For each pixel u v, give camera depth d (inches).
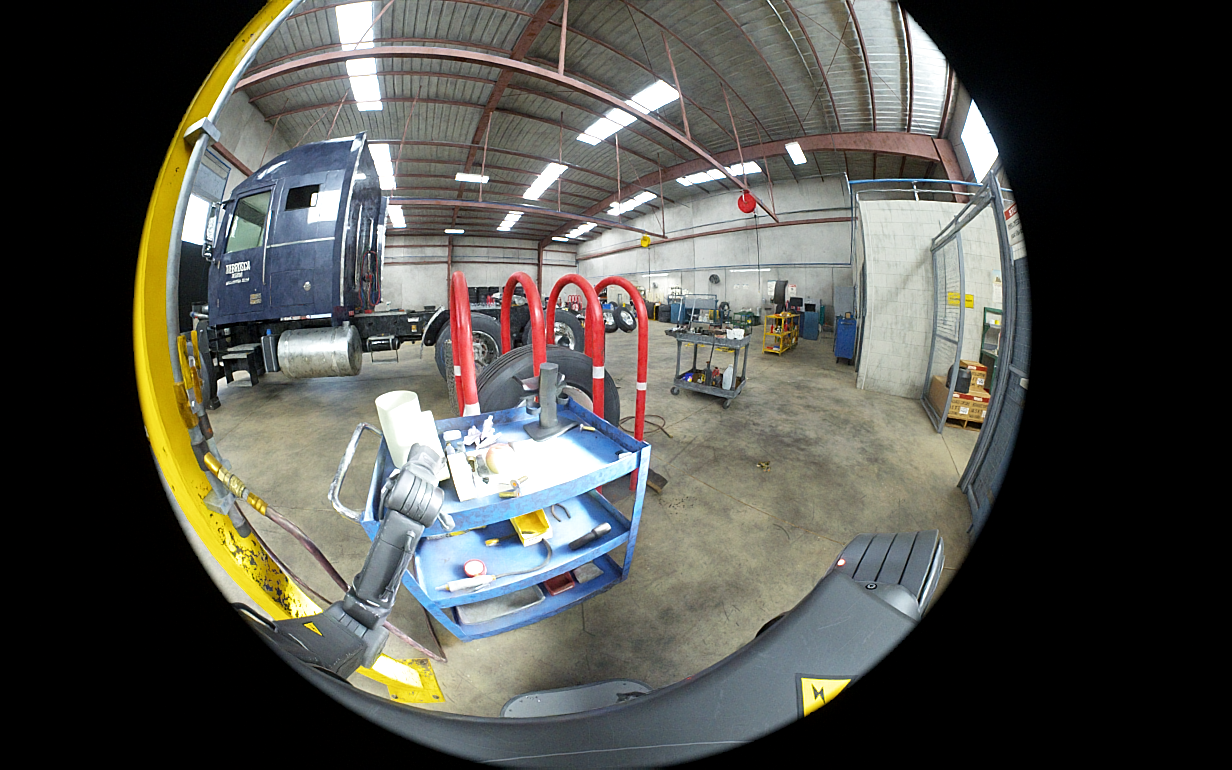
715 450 72.83
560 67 83.99
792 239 388.67
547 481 22.46
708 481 58.01
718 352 222.93
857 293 168.15
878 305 82.24
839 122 140.19
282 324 76.33
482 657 12.75
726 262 533.77
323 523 26.15
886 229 69.87
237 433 29.82
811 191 329.19
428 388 128.66
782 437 71.52
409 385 129.93
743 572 26.70
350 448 16.81
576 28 131.89
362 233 114.22
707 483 57.24
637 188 522.73
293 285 64.66
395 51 41.70
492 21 111.27
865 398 79.84
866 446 46.94
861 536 2.39
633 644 17.06
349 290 99.49
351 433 68.20
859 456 44.40
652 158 422.96
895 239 65.52
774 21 63.56
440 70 165.91
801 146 218.28
